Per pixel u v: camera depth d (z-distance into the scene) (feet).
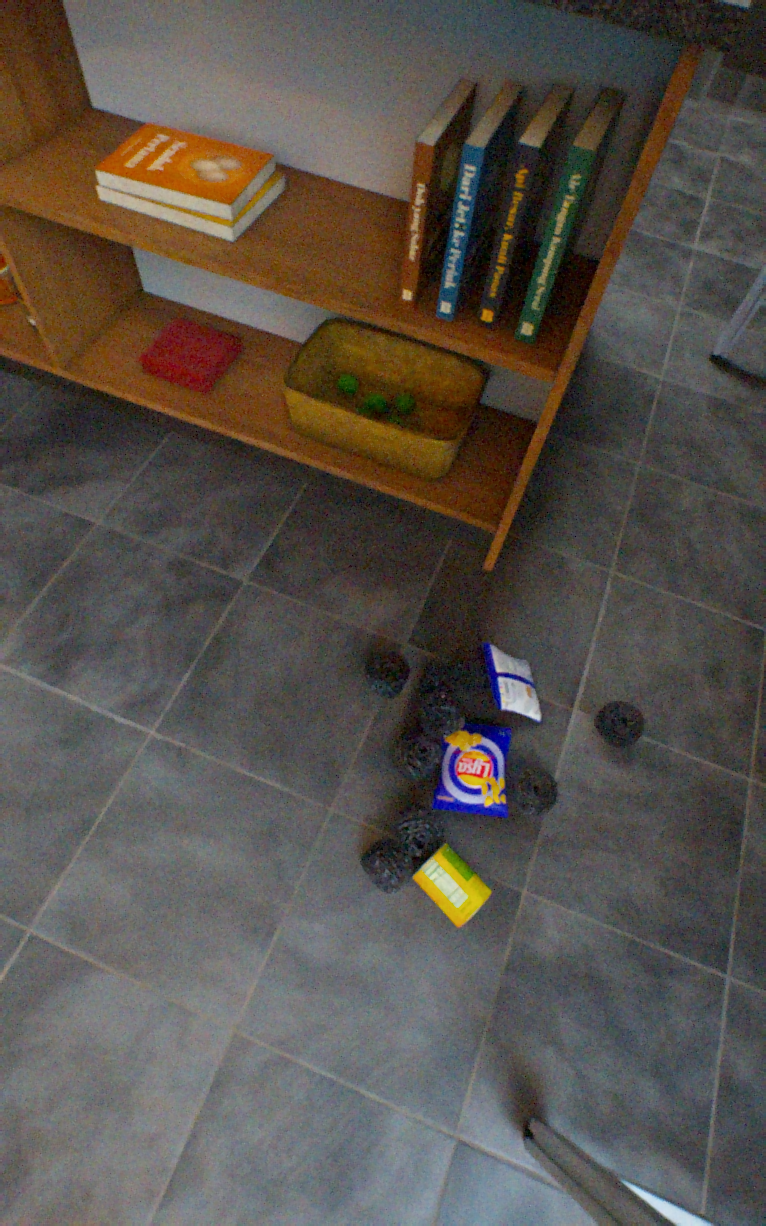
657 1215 1.834
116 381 4.229
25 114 3.302
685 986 3.156
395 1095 2.845
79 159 3.389
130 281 4.529
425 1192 2.689
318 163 3.459
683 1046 3.029
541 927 3.237
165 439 4.615
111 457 4.494
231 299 4.476
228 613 3.967
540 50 2.707
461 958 3.139
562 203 2.389
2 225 3.416
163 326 4.532
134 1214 2.581
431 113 3.057
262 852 3.305
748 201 7.026
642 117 2.763
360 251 3.182
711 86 8.158
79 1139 2.681
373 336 4.134
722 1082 2.970
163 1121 2.733
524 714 3.648
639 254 6.317
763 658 4.129
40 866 3.181
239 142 3.526
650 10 1.723
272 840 3.338
